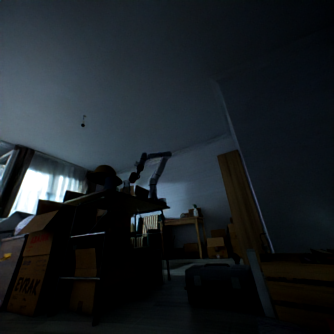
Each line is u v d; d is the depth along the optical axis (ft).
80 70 6.727
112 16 5.284
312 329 2.057
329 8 5.729
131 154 13.457
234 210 5.887
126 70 6.849
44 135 10.357
